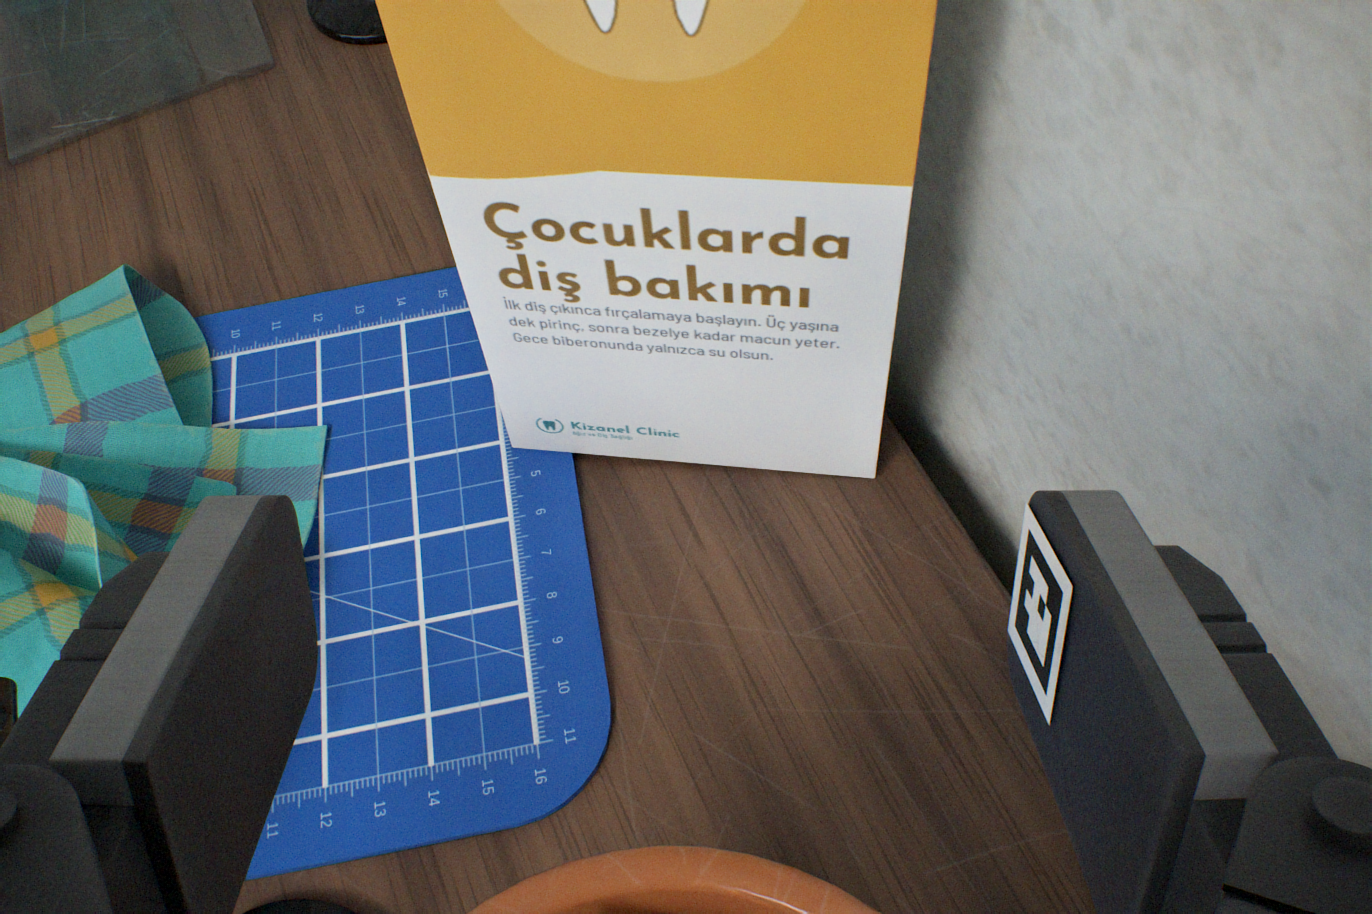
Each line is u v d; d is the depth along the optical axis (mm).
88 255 409
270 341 376
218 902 95
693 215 258
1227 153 190
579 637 311
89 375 355
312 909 279
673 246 267
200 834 92
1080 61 218
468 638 314
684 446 330
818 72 224
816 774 288
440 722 302
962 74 260
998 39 241
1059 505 109
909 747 289
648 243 267
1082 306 251
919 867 274
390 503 339
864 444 317
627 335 295
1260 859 73
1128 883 91
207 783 93
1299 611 220
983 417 319
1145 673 89
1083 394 265
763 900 192
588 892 195
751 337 288
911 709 294
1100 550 103
